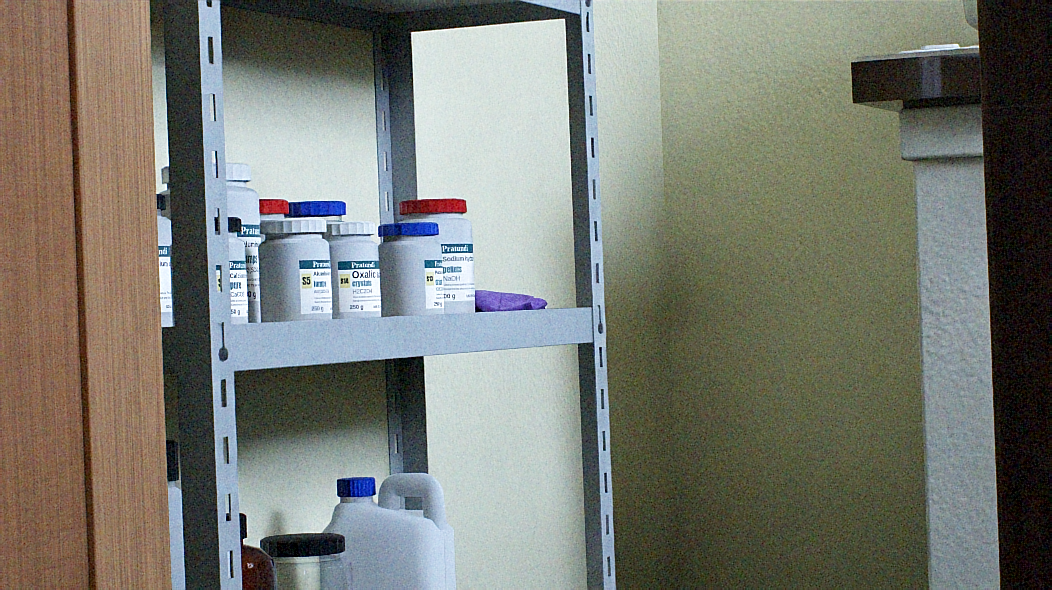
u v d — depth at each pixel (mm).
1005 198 437
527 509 3412
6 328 1855
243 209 2459
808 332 3846
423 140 3160
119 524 1971
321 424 2887
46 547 1891
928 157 3172
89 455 1940
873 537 3807
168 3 2151
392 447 3045
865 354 3809
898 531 3790
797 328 3853
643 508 3809
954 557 3175
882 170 3794
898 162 3784
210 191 2146
